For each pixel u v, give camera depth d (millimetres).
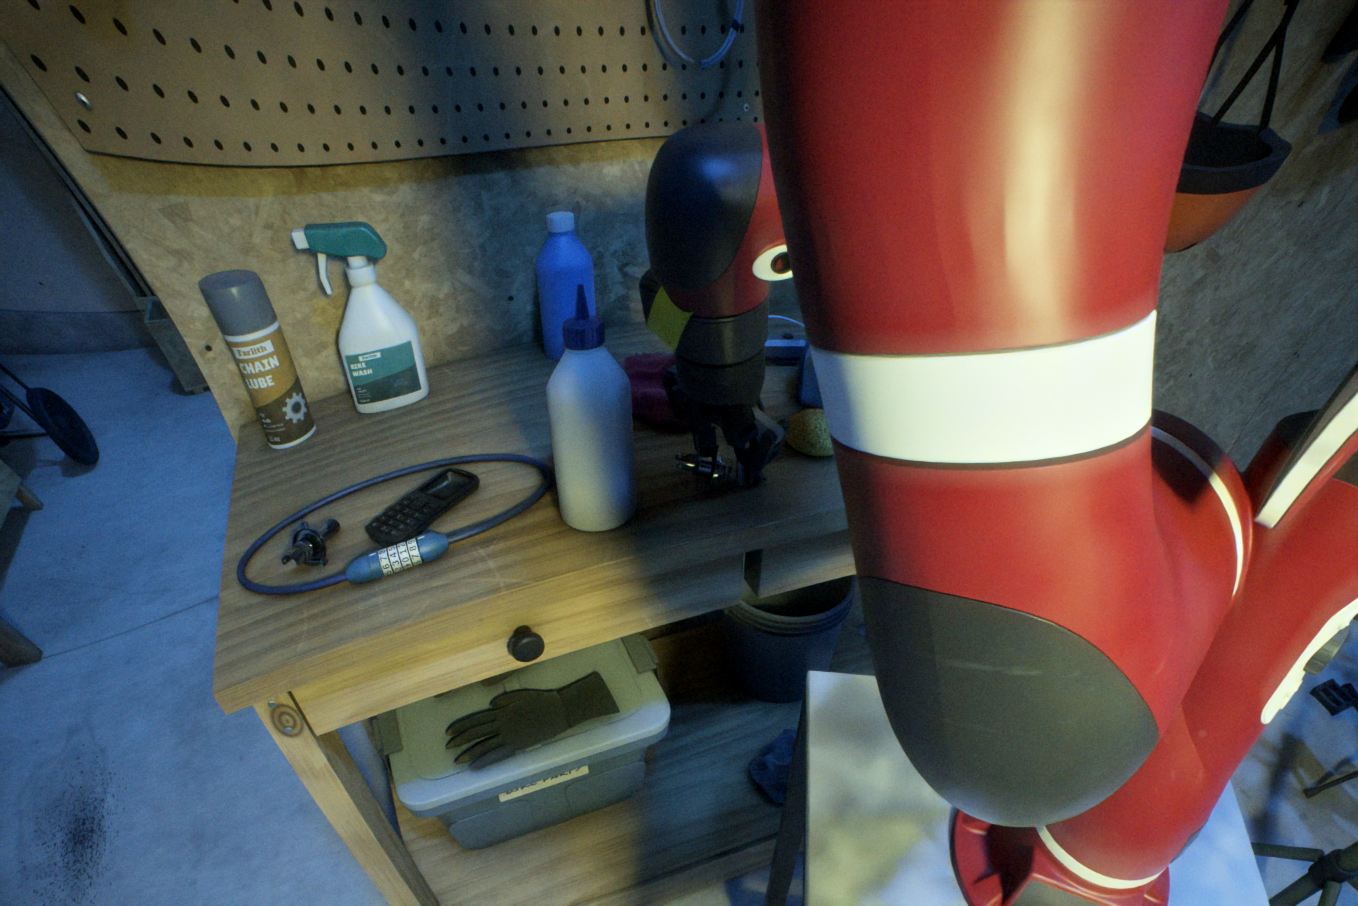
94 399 2708
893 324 166
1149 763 411
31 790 1516
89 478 2337
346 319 742
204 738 1614
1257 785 1576
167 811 1492
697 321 497
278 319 782
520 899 1189
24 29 591
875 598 246
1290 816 1524
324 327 815
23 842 1432
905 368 173
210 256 710
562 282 811
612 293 945
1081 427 169
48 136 633
